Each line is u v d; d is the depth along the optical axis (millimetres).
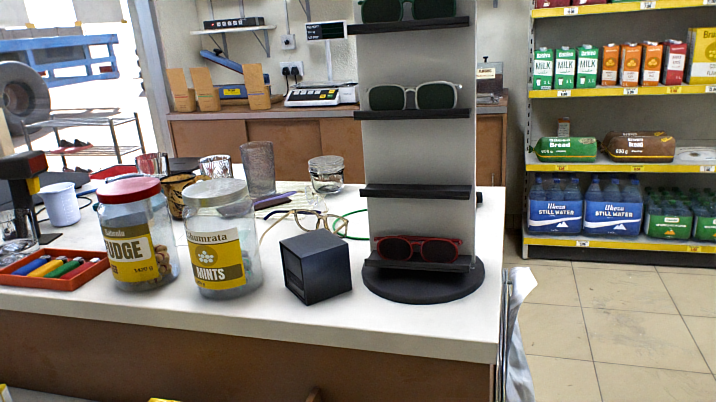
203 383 843
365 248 946
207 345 811
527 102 2892
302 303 777
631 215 2594
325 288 776
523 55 2872
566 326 2220
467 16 636
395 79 739
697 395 1785
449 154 755
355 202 1186
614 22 2651
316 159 1249
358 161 2745
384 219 821
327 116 2699
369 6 678
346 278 792
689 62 2416
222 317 766
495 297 753
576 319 2263
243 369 807
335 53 3162
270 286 835
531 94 2595
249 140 2907
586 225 2691
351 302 770
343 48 3138
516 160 3081
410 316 722
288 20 3173
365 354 731
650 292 2425
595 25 2679
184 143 3010
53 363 932
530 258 2839
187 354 830
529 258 2840
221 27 3060
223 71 3412
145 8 2918
